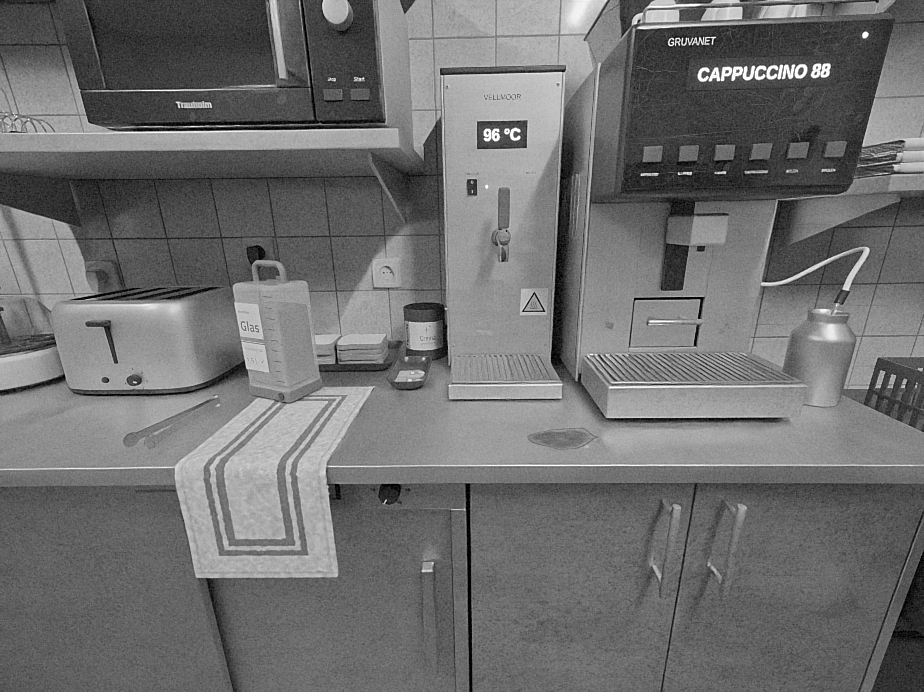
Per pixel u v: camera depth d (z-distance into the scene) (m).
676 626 0.724
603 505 0.654
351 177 1.091
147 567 0.721
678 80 0.564
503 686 0.774
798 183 0.600
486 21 0.984
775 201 0.751
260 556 0.630
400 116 0.847
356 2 0.636
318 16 0.643
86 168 0.892
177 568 0.720
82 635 0.769
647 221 0.763
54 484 0.610
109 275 1.167
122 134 0.689
